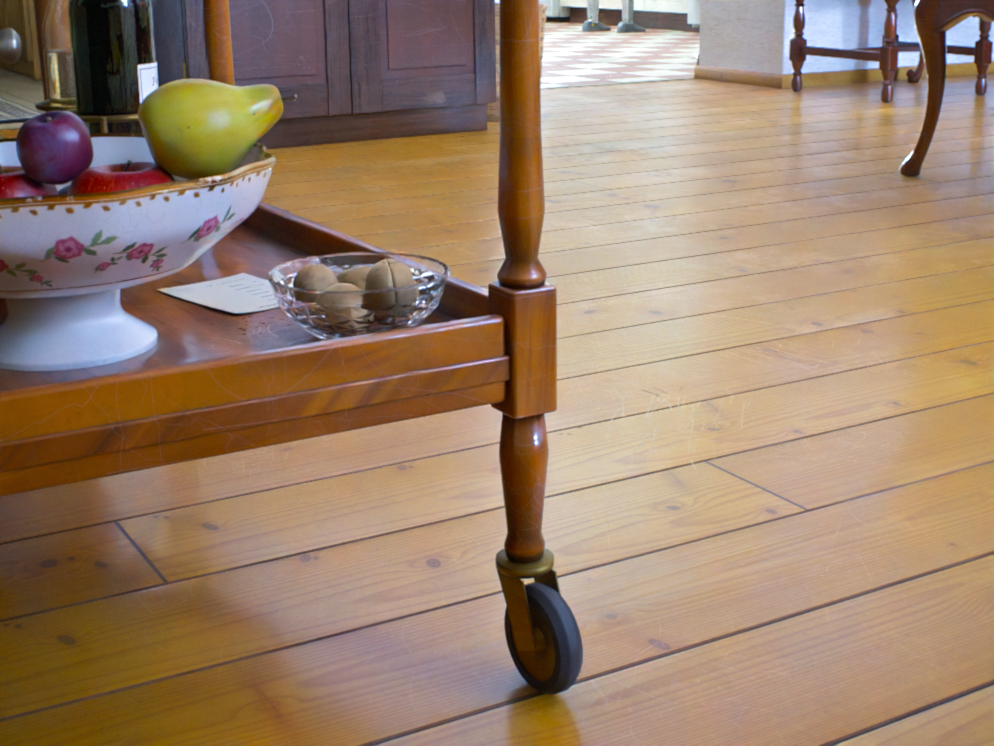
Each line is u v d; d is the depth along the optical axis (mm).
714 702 914
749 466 1322
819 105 4166
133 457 768
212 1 1264
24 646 999
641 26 7931
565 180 2913
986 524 1183
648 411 1481
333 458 1360
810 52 4450
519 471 895
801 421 1443
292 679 951
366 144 3478
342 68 3423
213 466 1343
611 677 948
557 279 2063
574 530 1186
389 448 1384
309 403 811
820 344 1715
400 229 2439
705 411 1478
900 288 1983
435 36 3528
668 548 1147
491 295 880
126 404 759
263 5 3293
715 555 1133
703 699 918
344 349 816
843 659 965
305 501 1255
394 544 1163
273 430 806
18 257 769
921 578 1085
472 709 911
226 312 984
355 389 823
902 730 876
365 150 3377
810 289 1984
